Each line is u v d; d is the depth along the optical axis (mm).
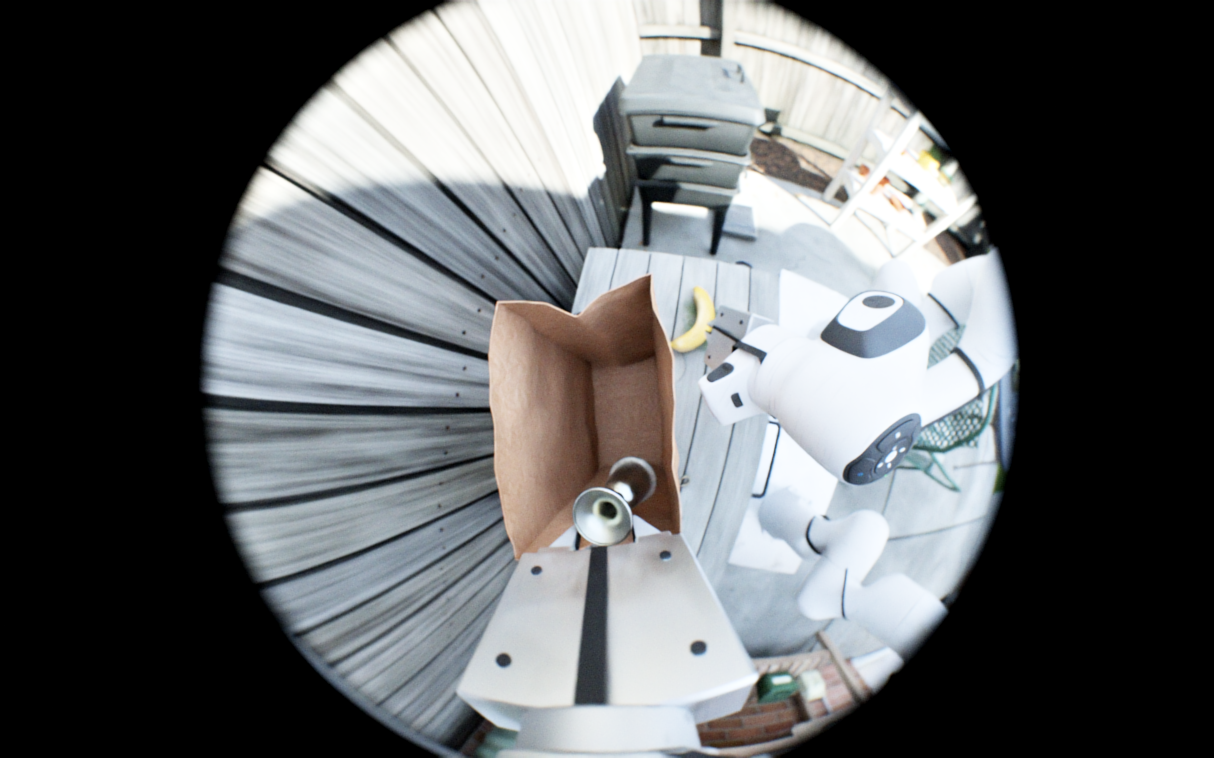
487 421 487
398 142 147
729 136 445
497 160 315
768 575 856
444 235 280
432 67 103
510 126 302
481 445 477
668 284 545
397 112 115
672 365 180
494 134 277
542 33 189
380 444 244
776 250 1011
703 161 555
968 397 74
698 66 375
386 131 122
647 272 575
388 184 165
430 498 341
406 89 100
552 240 586
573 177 585
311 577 98
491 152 293
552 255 610
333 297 153
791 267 987
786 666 530
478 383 441
